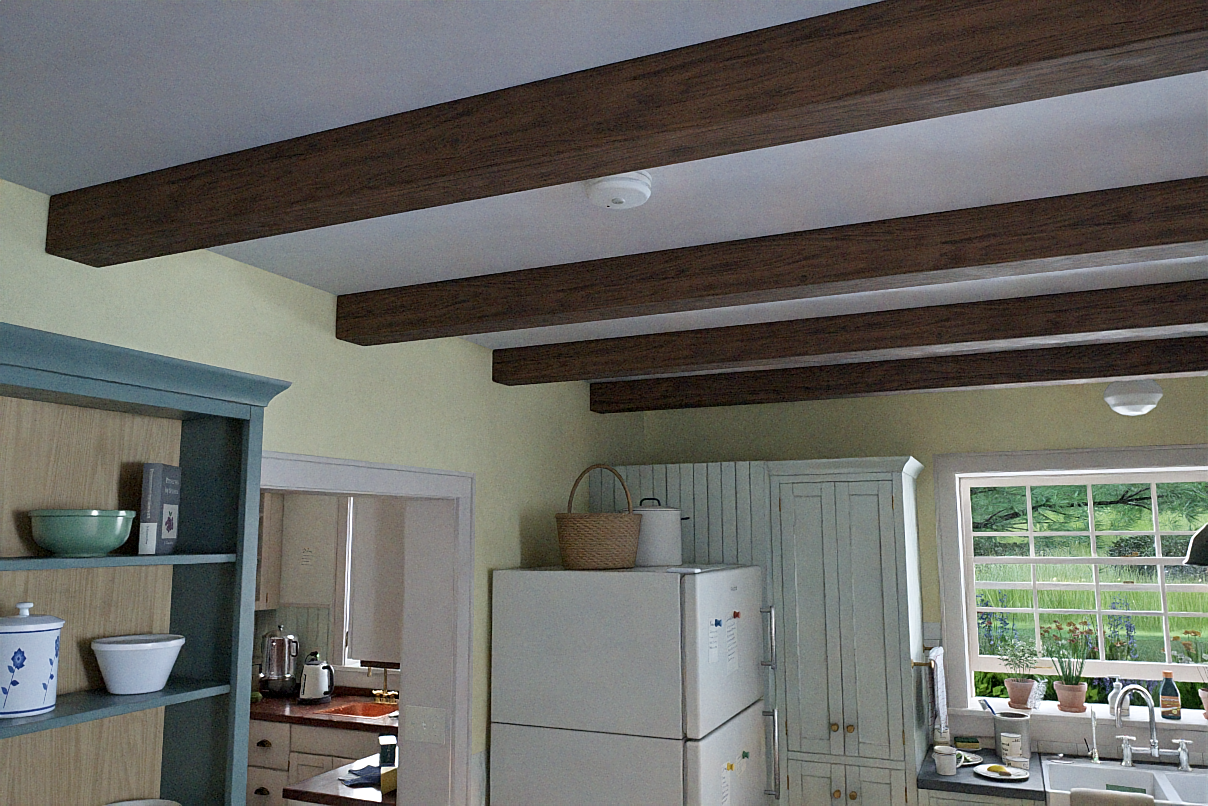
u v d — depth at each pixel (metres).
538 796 3.047
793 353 2.907
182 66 1.320
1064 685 3.856
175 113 1.467
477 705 3.143
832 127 1.256
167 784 1.928
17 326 1.443
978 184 1.788
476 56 1.299
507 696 3.142
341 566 5.423
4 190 1.734
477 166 1.392
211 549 1.960
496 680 3.167
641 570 3.137
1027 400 4.019
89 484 1.829
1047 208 1.851
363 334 2.538
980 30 1.107
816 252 2.037
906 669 3.524
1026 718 3.726
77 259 1.838
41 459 1.740
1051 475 4.185
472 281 2.408
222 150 1.611
